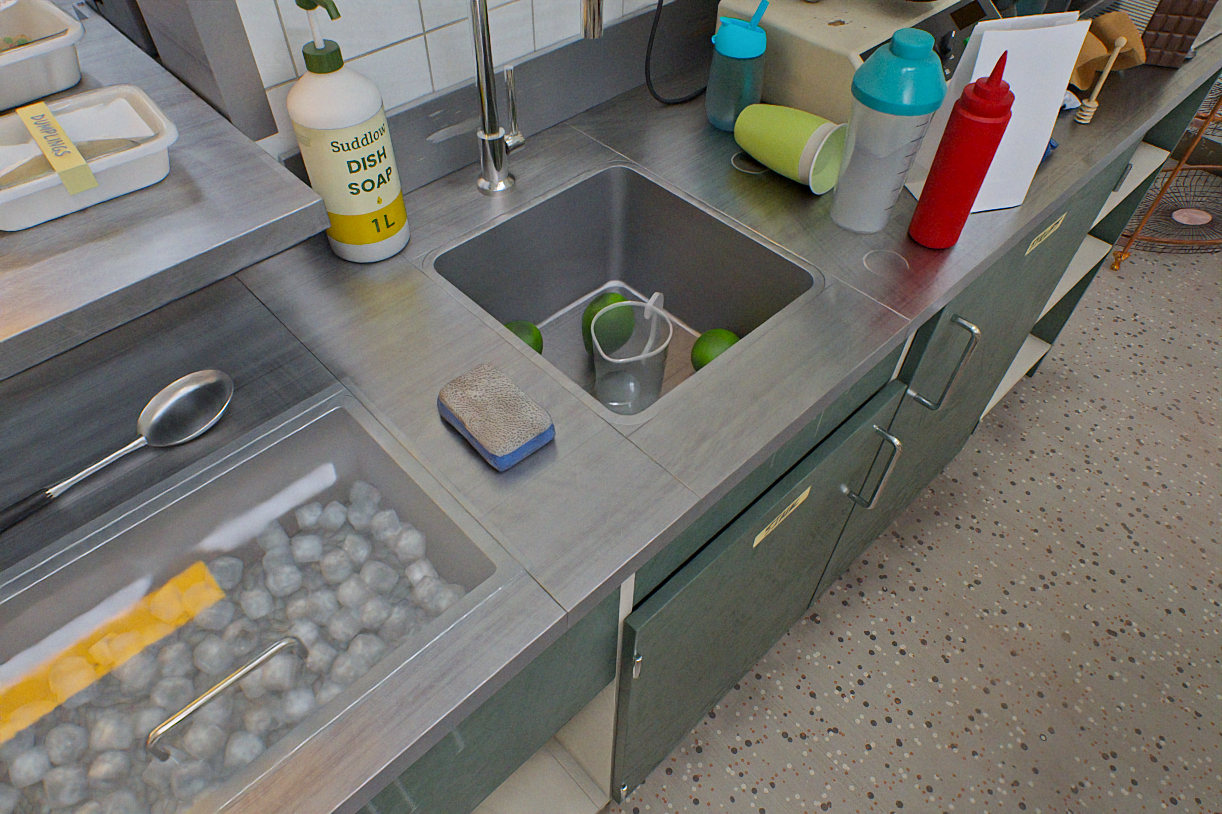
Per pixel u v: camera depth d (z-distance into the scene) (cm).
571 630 67.5
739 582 93.0
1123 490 176.3
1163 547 166.7
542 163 98.0
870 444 100.6
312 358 75.3
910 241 88.3
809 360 75.8
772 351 76.6
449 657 55.9
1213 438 186.5
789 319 79.6
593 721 103.5
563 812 120.9
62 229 63.4
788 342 77.4
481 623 57.7
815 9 100.3
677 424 70.4
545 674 69.2
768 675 147.5
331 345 76.5
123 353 75.5
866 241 88.2
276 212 65.3
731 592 93.0
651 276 106.3
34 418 70.1
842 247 87.5
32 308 57.2
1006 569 162.8
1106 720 142.7
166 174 67.9
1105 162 102.3
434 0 83.4
